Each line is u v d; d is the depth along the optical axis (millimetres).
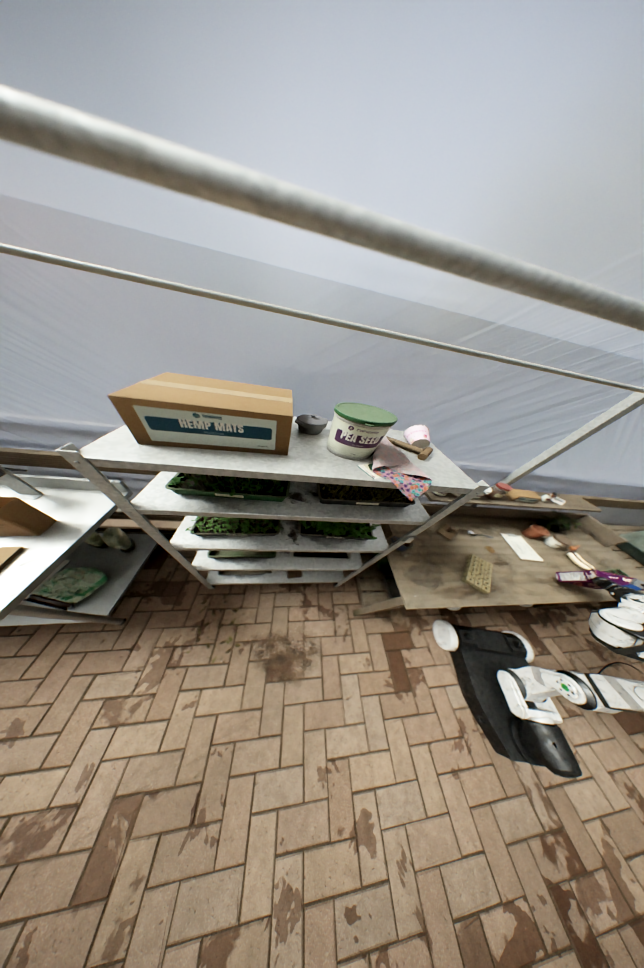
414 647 1410
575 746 1156
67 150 191
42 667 1056
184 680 1104
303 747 995
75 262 463
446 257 255
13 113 174
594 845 913
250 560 1159
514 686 1099
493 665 1276
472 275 273
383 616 1535
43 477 981
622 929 780
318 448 600
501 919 758
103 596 1174
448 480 577
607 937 763
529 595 1058
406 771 988
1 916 639
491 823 914
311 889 744
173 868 734
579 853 891
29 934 627
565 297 294
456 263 261
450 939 718
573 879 844
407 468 578
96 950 626
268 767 933
